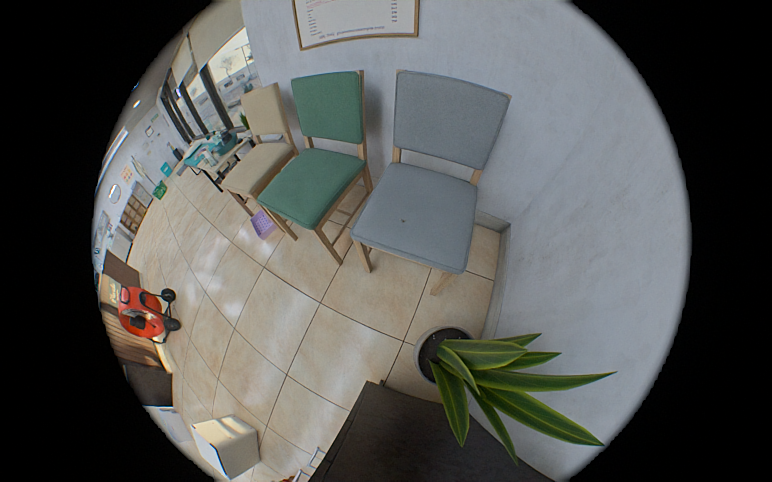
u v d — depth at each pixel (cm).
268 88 61.1
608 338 15.7
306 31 38.2
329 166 81.4
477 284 101.8
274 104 70.4
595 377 5.8
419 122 59.9
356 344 86.9
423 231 63.6
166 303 80.6
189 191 160.6
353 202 131.4
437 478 11.9
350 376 78.0
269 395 66.2
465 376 26.0
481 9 17.8
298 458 42.4
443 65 46.8
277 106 71.8
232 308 91.3
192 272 101.3
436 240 62.1
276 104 70.7
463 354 35.4
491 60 36.6
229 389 61.0
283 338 85.9
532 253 70.5
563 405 16.8
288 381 73.2
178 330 71.8
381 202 69.9
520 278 74.4
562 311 38.3
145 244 115.3
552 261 53.2
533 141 56.6
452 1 18.6
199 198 148.3
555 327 38.3
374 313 95.2
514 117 52.8
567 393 18.5
